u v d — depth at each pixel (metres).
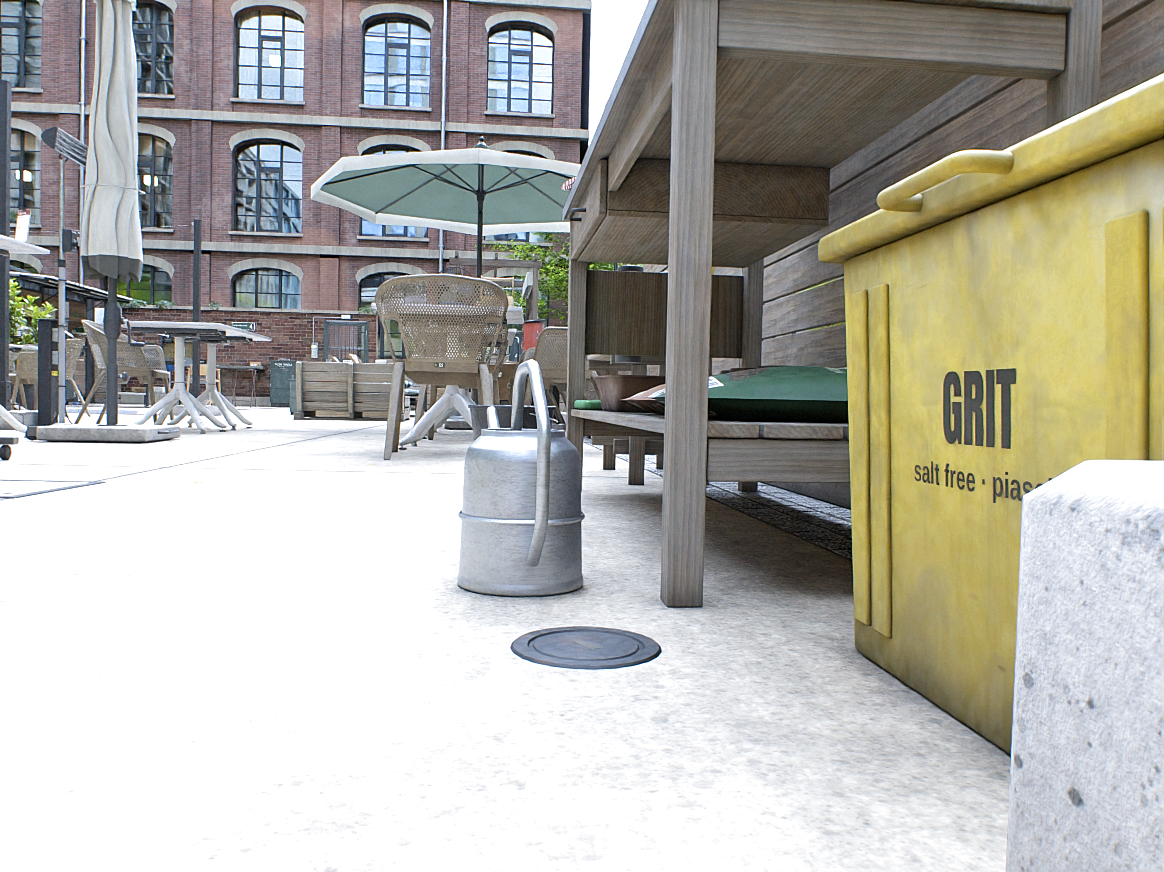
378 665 0.926
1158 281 0.538
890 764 0.695
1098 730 0.242
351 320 20.599
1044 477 0.656
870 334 0.948
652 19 1.305
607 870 0.529
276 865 0.526
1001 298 0.704
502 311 4.163
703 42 1.189
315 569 1.431
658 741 0.734
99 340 6.685
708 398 1.306
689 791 0.640
